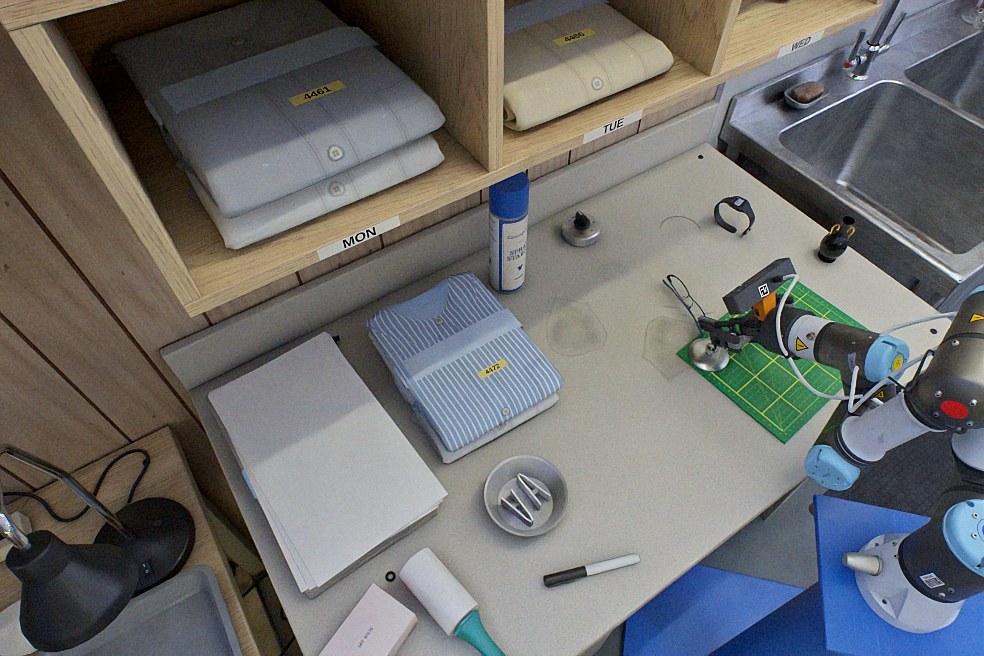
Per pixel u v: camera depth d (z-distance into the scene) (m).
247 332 1.017
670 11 0.708
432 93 0.632
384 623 0.785
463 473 0.949
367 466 0.903
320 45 0.605
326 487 0.884
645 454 0.969
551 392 0.976
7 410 0.888
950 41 1.654
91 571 0.650
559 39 0.679
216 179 0.494
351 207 0.575
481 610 0.834
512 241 1.050
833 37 1.479
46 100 0.658
